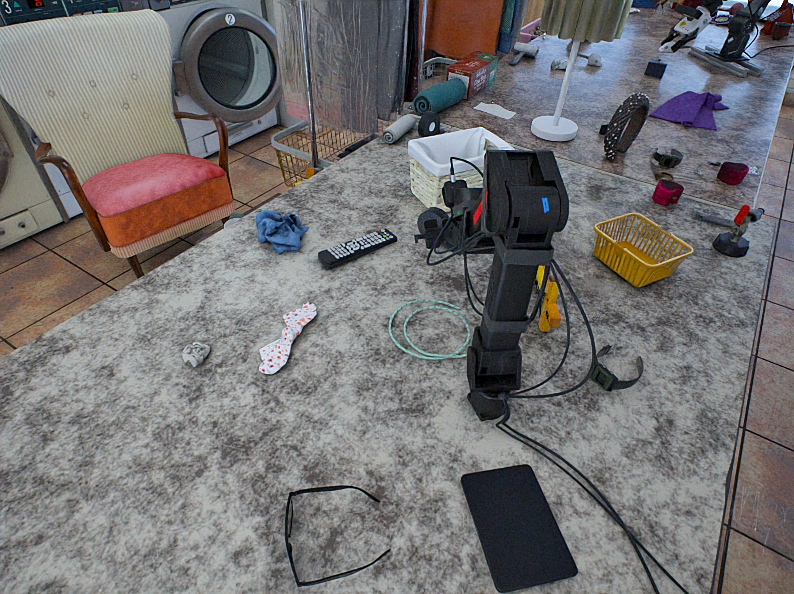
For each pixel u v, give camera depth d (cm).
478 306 103.1
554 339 97.0
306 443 78.2
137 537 67.2
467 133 133.2
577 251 118.6
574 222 127.9
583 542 68.8
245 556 65.8
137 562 64.9
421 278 109.1
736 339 98.9
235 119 318.4
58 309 224.5
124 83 232.2
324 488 69.8
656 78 212.3
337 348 93.1
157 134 246.0
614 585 65.0
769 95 200.8
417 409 83.7
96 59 223.8
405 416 82.6
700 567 67.2
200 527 68.3
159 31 227.5
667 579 65.9
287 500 71.5
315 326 97.1
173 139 251.0
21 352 89.7
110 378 86.2
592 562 66.9
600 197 137.6
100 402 82.5
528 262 63.4
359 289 105.6
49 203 261.1
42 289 233.4
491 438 80.1
